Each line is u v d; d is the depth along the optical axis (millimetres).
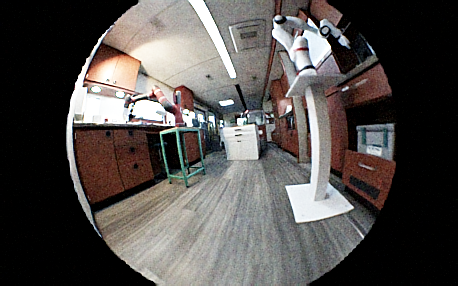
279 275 125
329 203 416
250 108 5732
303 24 360
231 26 850
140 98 975
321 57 578
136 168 850
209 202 752
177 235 383
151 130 1158
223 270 192
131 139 839
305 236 284
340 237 154
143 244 231
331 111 676
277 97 2295
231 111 5966
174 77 1823
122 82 774
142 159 957
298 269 120
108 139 555
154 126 1167
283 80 2003
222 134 5481
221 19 734
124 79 794
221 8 563
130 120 1031
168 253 239
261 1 445
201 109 3582
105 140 519
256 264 212
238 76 2264
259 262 220
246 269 192
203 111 3890
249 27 863
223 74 2105
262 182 1003
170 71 1584
